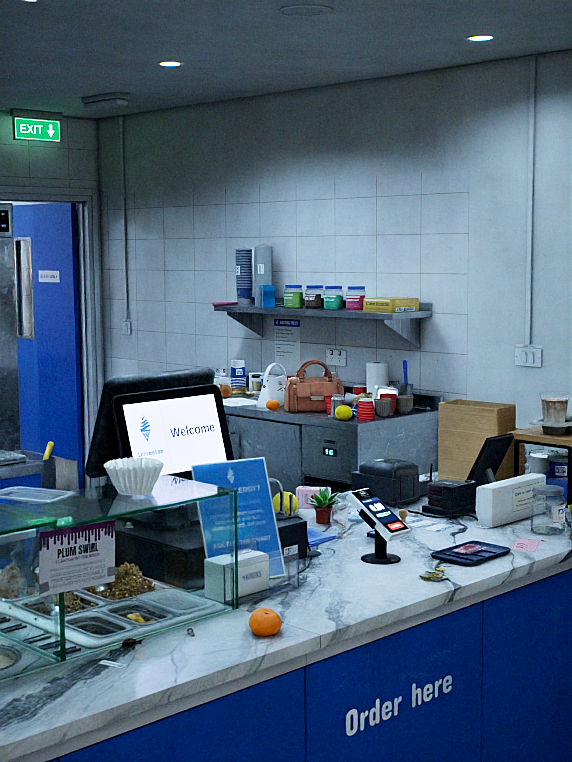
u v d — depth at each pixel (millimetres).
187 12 4302
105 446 2961
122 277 7712
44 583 2233
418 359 5955
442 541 3194
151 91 6436
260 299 6385
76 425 7993
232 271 6922
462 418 3817
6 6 4179
